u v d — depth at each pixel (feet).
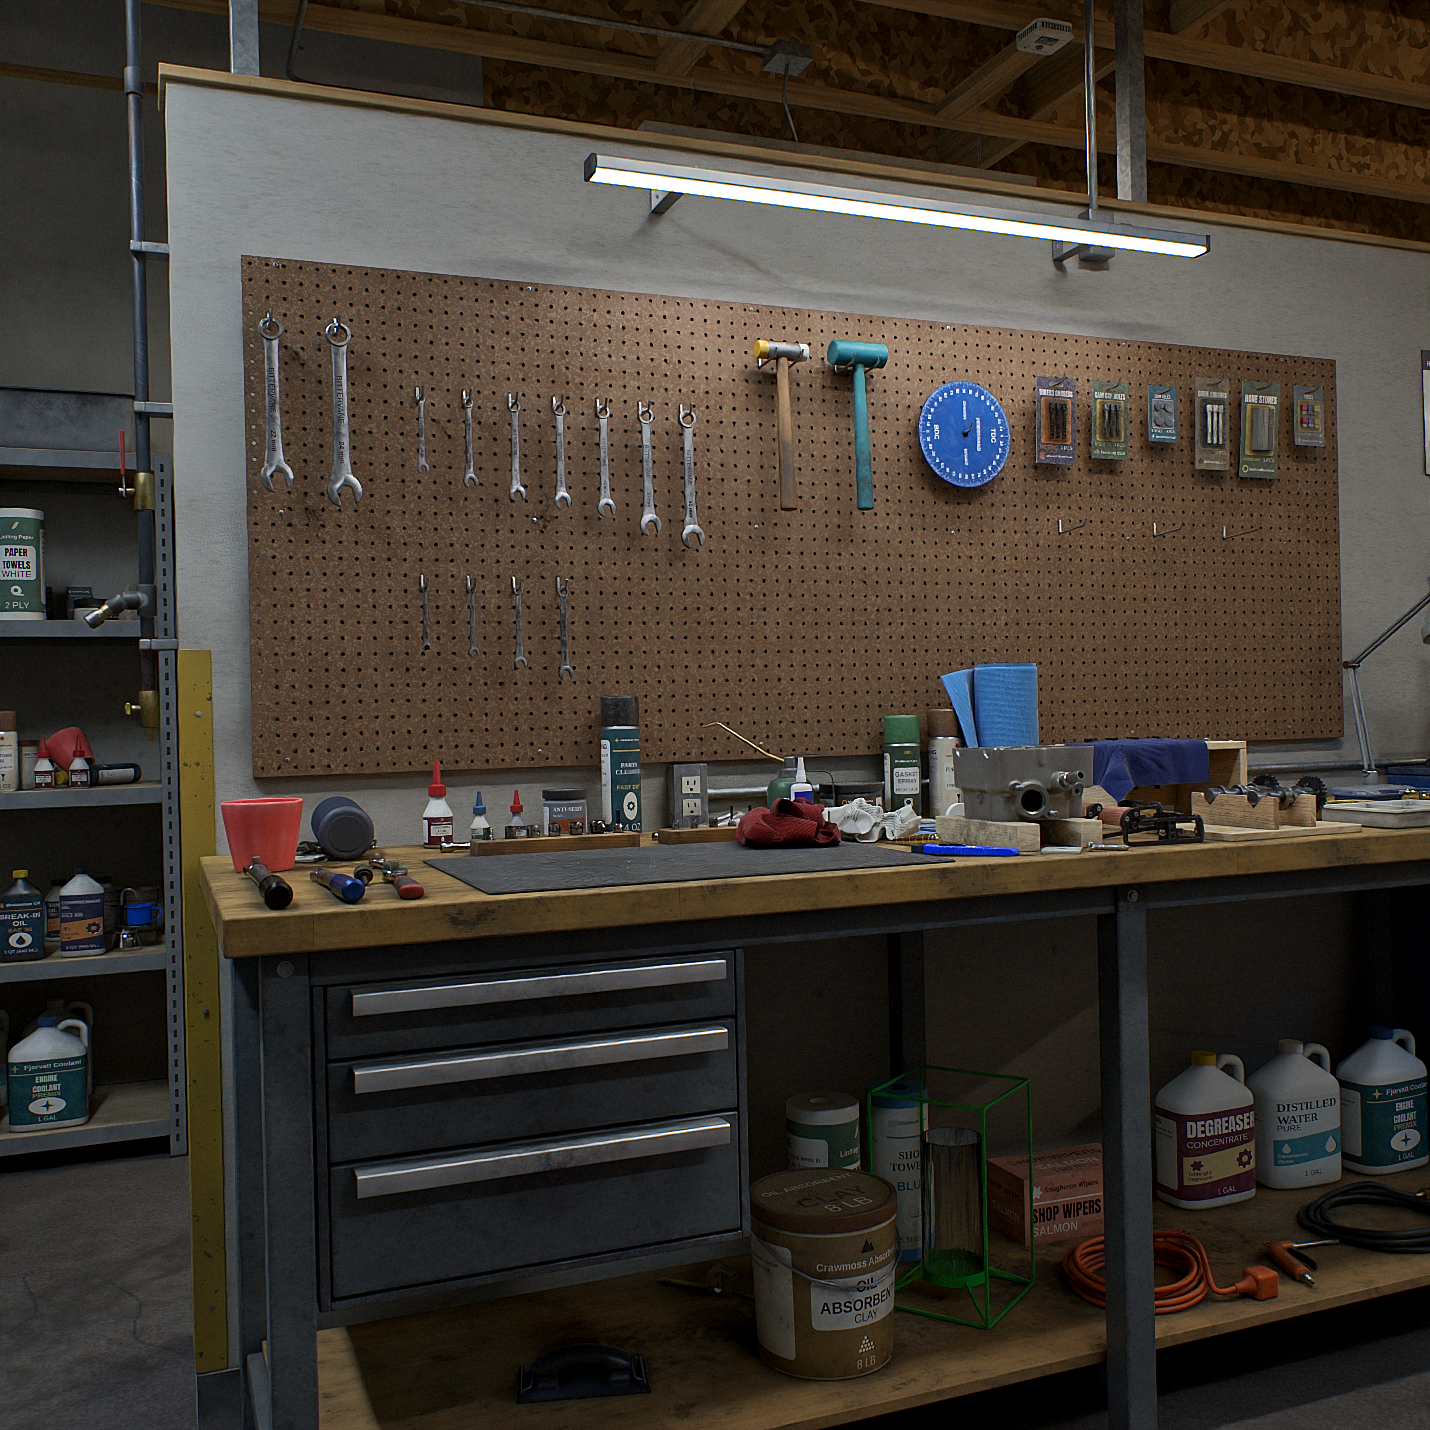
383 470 7.460
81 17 12.983
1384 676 10.221
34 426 11.504
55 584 12.870
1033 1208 7.933
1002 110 14.494
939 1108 8.796
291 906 5.124
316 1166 5.134
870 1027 8.617
